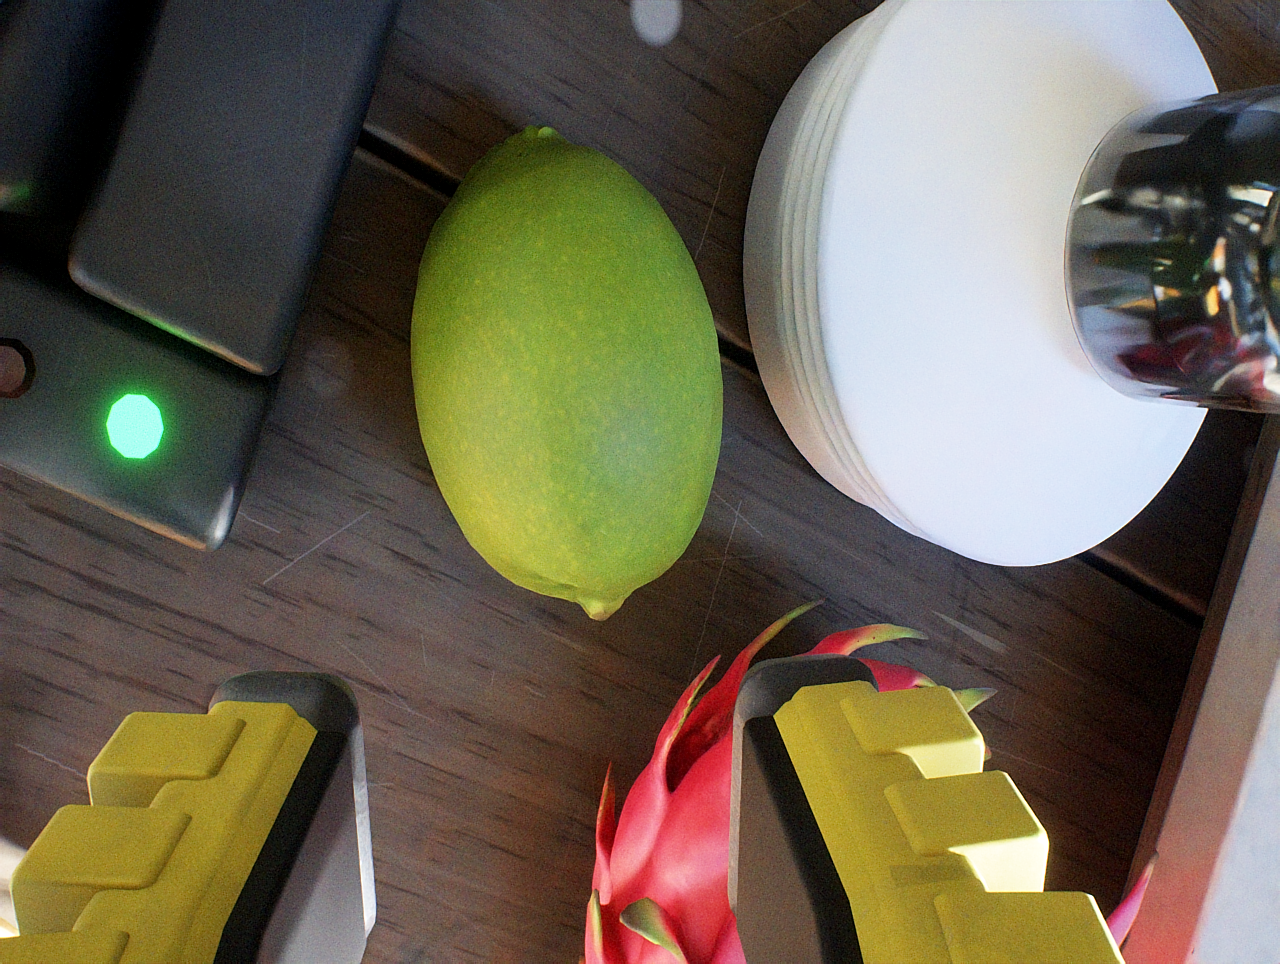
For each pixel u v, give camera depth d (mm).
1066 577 286
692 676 258
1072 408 197
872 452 209
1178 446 224
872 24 215
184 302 171
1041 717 288
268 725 93
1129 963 241
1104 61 197
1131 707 296
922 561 273
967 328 196
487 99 231
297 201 175
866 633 207
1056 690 289
